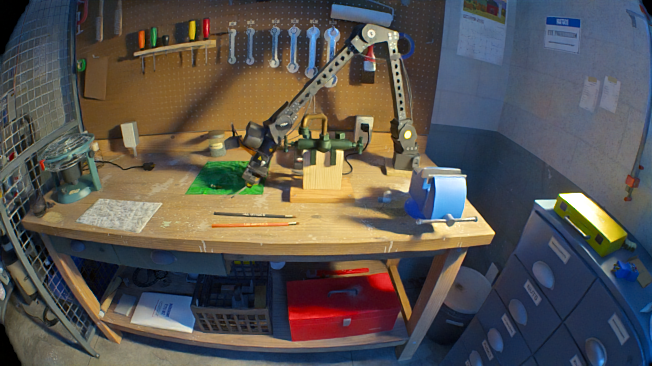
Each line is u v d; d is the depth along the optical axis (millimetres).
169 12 848
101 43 832
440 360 1214
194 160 1090
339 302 1076
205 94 1056
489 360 739
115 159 1071
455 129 1274
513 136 1163
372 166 1125
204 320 1075
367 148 1264
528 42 945
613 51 486
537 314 571
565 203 555
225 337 1044
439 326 1249
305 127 635
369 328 1106
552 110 879
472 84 1163
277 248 696
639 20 273
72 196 719
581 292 431
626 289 316
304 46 1011
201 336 1023
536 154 1006
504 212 1247
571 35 674
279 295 1301
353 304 1070
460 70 1126
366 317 1054
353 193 886
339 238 717
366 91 1129
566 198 562
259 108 1119
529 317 600
